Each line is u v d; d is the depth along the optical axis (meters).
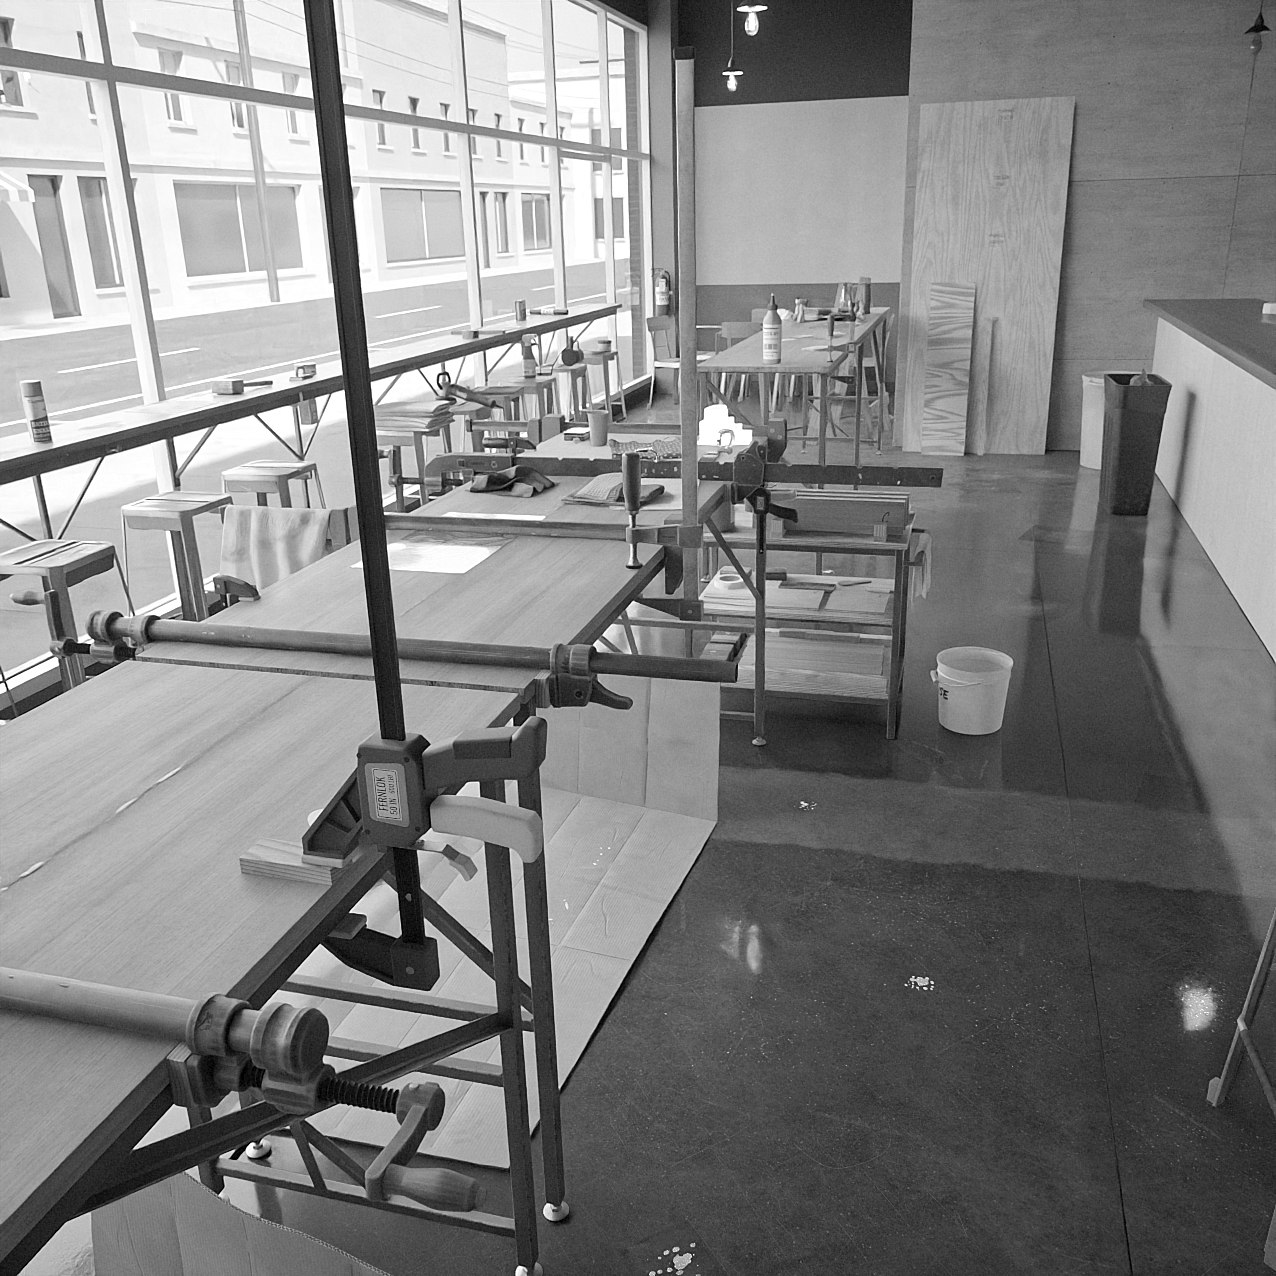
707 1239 2.094
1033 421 8.646
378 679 1.152
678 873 3.258
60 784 1.476
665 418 10.751
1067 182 8.169
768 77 11.309
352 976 2.839
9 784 1.480
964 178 8.339
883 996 2.730
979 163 8.288
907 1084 2.453
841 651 4.283
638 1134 2.339
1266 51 7.656
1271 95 7.727
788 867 3.283
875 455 8.838
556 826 3.533
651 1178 2.231
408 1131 0.912
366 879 1.320
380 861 1.349
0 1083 0.956
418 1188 0.856
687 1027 2.645
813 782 3.770
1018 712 4.251
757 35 11.214
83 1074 0.964
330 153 0.991
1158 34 7.786
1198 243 8.122
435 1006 2.057
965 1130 2.326
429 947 1.246
